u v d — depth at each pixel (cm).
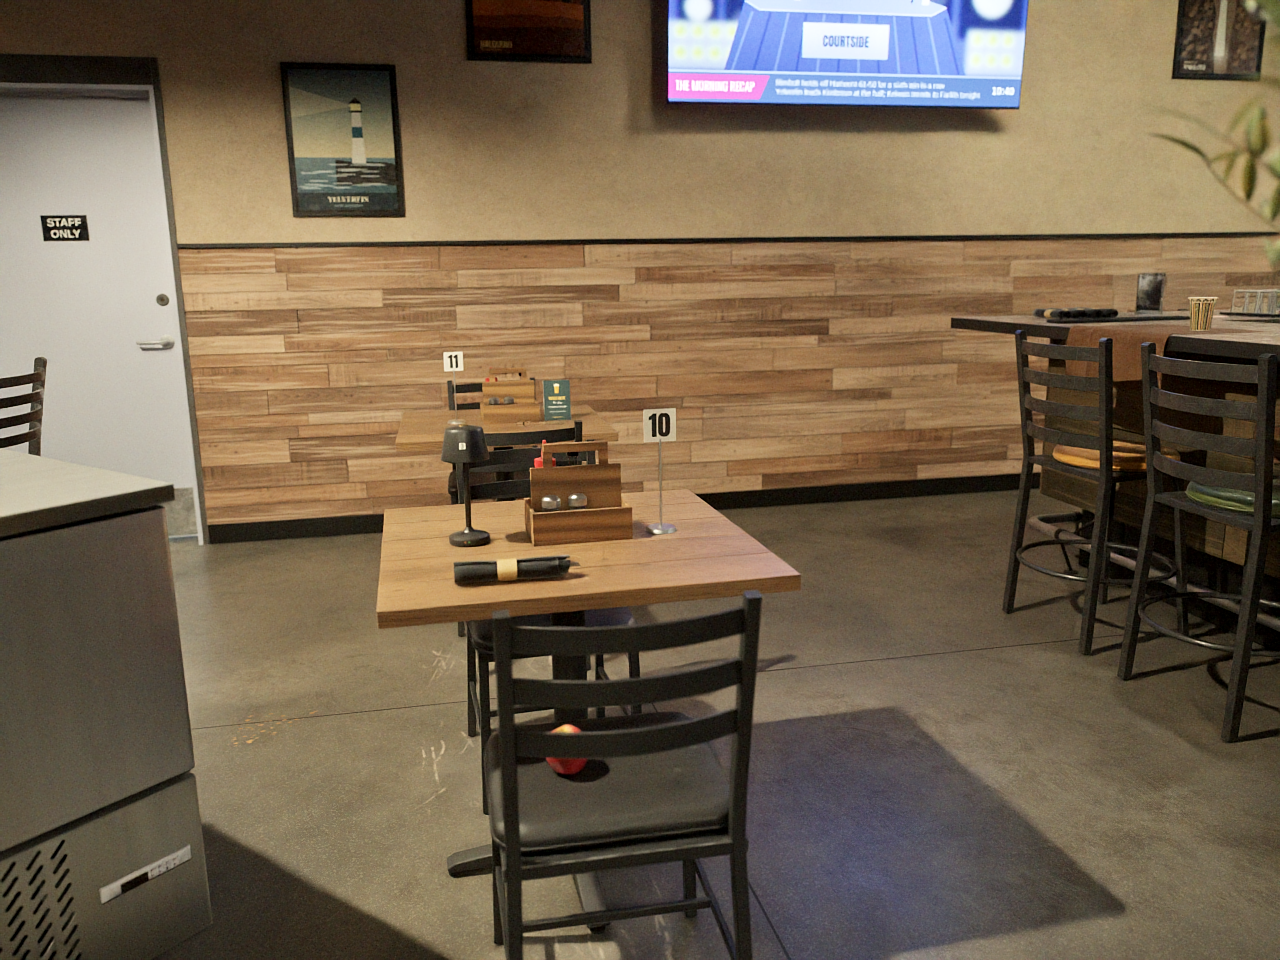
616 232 507.2
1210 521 344.3
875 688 313.0
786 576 182.4
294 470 496.9
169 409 491.0
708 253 518.1
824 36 490.3
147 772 170.6
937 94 509.2
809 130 517.1
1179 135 560.6
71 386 479.9
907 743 276.6
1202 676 317.7
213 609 398.2
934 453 567.6
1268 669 322.2
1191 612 373.1
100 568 160.3
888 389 553.8
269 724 295.2
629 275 511.5
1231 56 555.7
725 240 516.9
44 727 155.8
